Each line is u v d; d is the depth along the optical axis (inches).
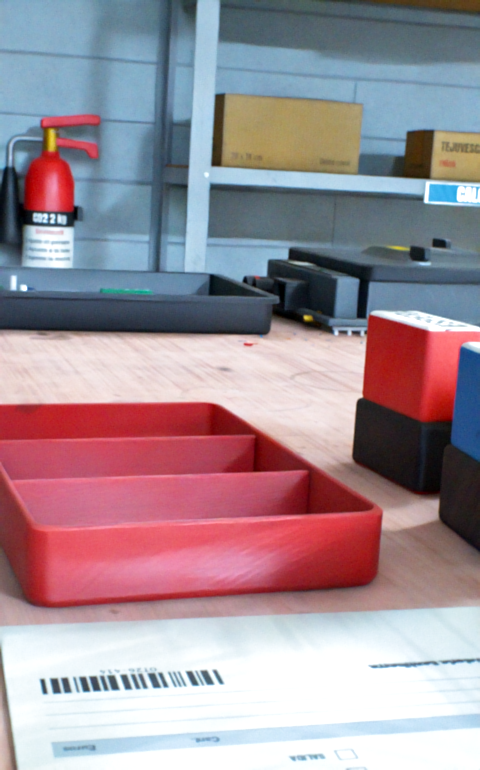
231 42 100.38
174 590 13.37
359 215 105.96
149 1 98.19
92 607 13.18
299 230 104.98
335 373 29.77
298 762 9.89
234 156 88.21
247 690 11.20
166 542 13.22
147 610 13.19
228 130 87.69
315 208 104.92
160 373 28.28
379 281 37.01
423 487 18.63
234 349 32.76
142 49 98.83
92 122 95.68
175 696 10.98
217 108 89.05
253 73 101.29
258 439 18.07
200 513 15.71
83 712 10.55
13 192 95.28
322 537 13.88
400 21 103.43
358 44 102.88
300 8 101.10
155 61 99.29
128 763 9.70
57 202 94.92
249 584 13.68
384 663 12.01
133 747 9.97
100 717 10.48
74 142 95.71
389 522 17.12
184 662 11.75
